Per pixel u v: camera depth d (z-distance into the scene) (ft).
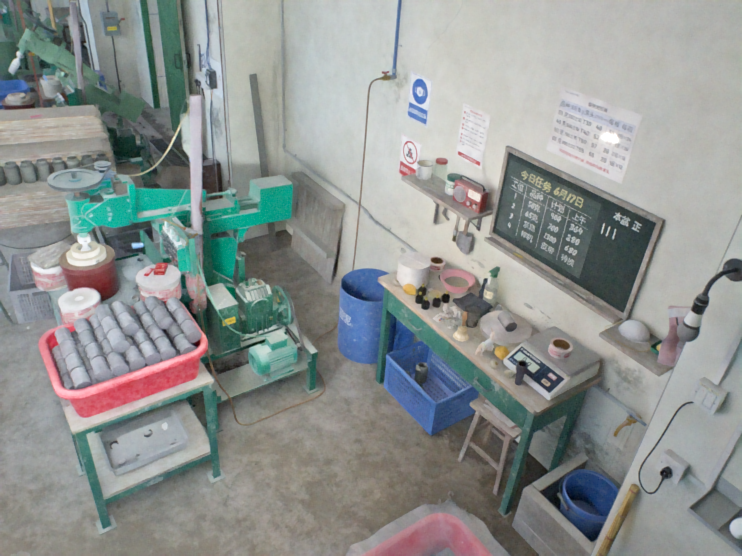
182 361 8.813
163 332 9.131
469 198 10.462
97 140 13.593
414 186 11.260
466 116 10.575
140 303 9.625
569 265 9.510
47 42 17.584
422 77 11.255
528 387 9.272
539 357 9.427
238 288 11.676
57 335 8.977
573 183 9.033
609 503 9.763
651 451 7.105
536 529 9.699
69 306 9.615
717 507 6.467
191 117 9.335
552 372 9.194
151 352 8.683
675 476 6.918
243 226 11.644
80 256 10.129
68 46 33.699
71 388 8.357
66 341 8.832
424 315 10.629
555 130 9.096
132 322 8.959
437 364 12.983
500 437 11.193
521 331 10.283
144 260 11.703
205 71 15.221
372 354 13.229
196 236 10.028
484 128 10.295
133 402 8.890
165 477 9.901
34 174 12.639
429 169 11.359
